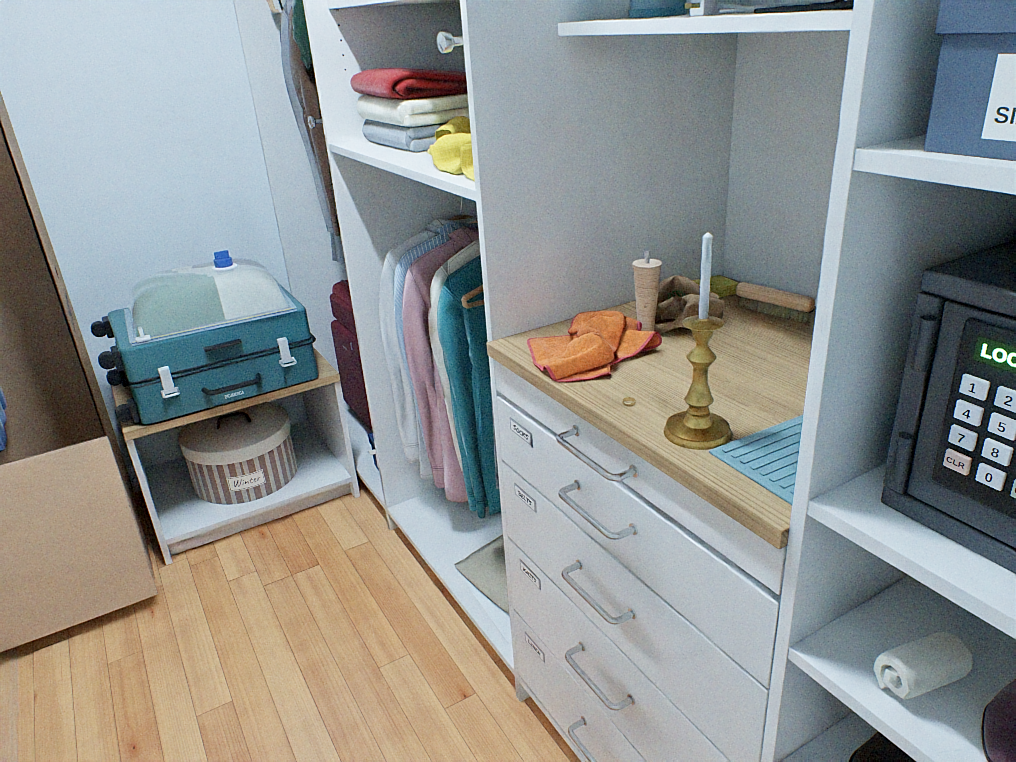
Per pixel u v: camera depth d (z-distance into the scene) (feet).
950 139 1.917
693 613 3.359
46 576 6.385
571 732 4.631
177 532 7.418
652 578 3.577
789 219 4.581
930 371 2.280
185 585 7.124
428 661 6.105
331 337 9.121
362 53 5.937
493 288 4.283
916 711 2.589
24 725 5.769
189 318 6.806
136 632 6.600
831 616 2.969
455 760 5.277
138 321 6.639
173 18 7.265
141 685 6.057
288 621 6.611
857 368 2.458
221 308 6.909
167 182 7.733
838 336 2.343
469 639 6.294
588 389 3.762
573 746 5.009
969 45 1.819
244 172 8.076
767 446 3.162
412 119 5.251
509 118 3.966
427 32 6.138
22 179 5.785
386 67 6.069
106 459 6.519
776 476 2.947
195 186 7.879
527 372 4.037
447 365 5.651
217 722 5.688
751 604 2.989
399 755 5.340
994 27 1.751
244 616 6.700
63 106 7.065
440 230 6.110
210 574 7.247
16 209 7.055
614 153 4.384
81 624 6.731
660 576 3.512
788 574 2.763
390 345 6.564
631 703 4.090
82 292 7.687
